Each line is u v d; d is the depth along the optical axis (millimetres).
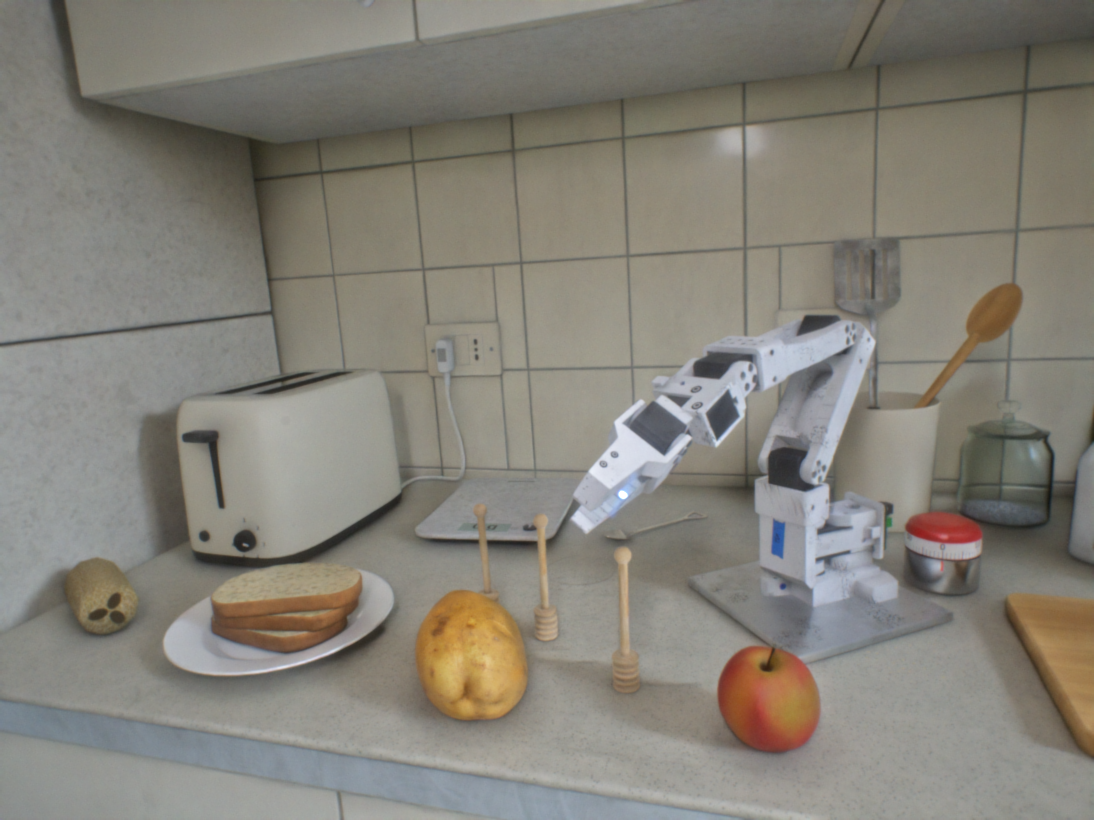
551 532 794
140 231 857
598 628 613
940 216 838
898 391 890
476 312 1029
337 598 602
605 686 528
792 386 613
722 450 967
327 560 800
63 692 565
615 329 976
